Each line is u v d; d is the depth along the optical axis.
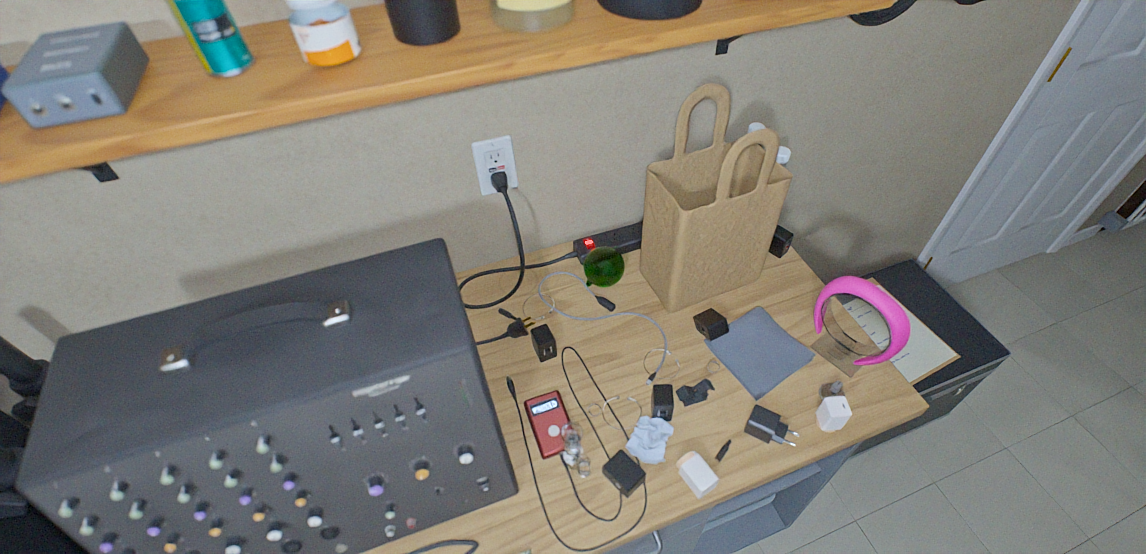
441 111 0.856
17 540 0.797
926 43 1.152
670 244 0.914
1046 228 2.159
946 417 1.836
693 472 0.793
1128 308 2.144
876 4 0.743
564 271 1.096
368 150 0.856
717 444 0.856
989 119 1.448
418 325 0.639
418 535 0.766
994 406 1.862
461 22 0.673
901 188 1.529
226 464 0.583
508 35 0.649
